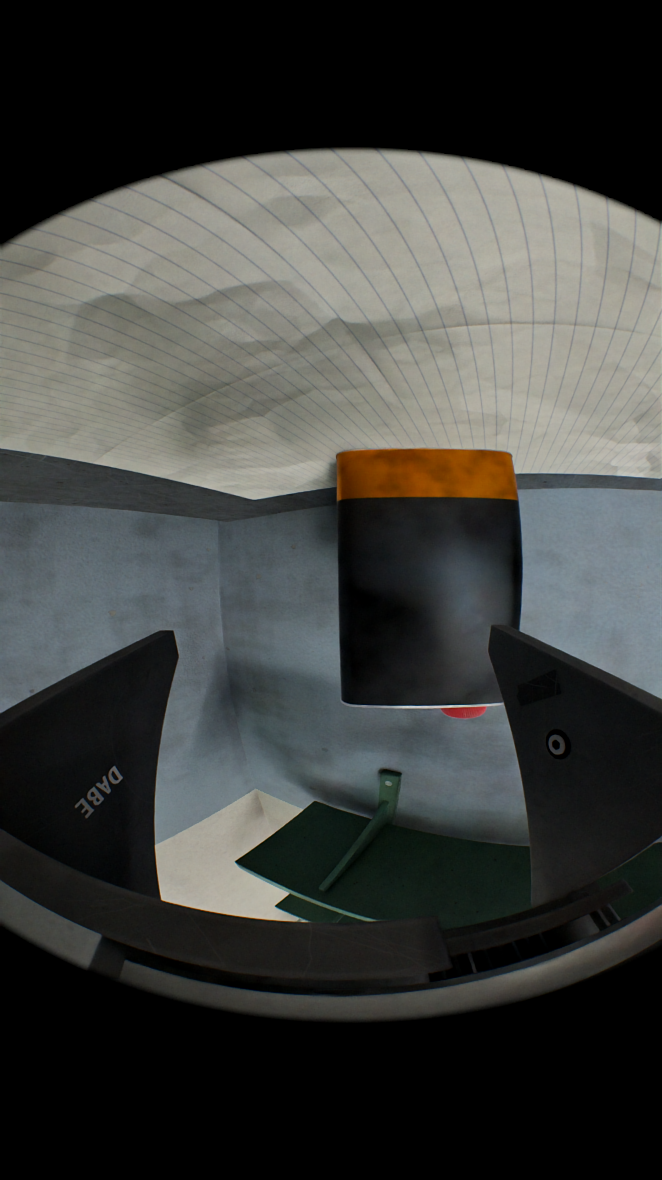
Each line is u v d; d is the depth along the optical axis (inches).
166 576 14.01
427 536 6.36
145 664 2.40
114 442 4.57
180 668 14.56
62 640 9.22
